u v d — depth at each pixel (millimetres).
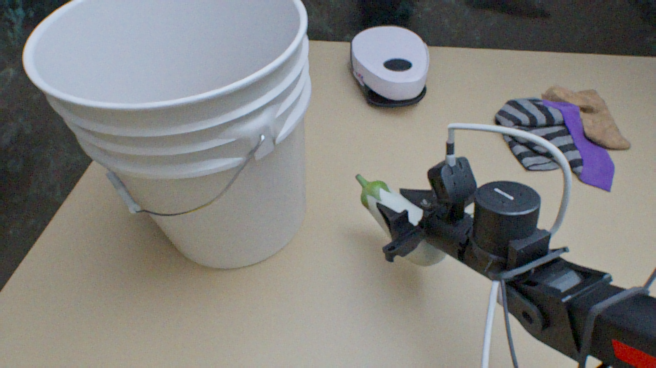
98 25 474
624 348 267
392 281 594
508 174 743
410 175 741
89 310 564
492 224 357
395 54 864
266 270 607
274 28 522
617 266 611
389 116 860
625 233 653
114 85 518
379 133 822
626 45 1003
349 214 680
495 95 911
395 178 736
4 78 565
